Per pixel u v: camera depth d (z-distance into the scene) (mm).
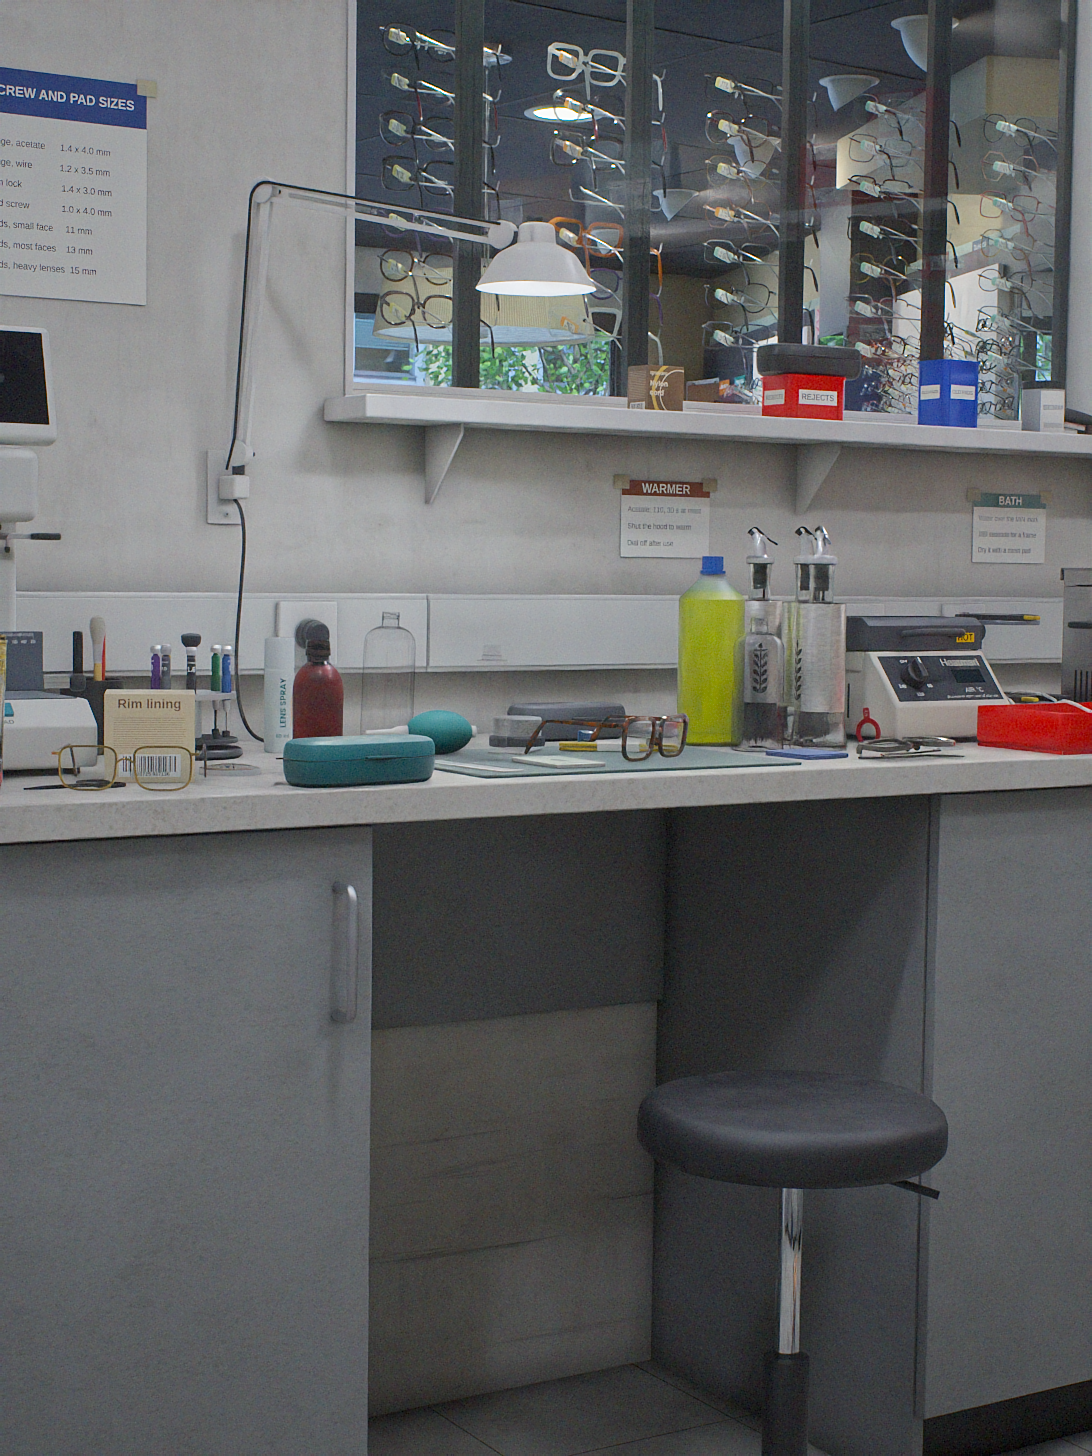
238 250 2835
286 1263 2310
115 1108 2203
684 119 7114
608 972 3174
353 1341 2356
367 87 6700
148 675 2769
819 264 9408
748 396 10082
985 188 7383
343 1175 2338
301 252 2880
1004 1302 2835
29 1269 2167
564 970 3135
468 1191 3097
